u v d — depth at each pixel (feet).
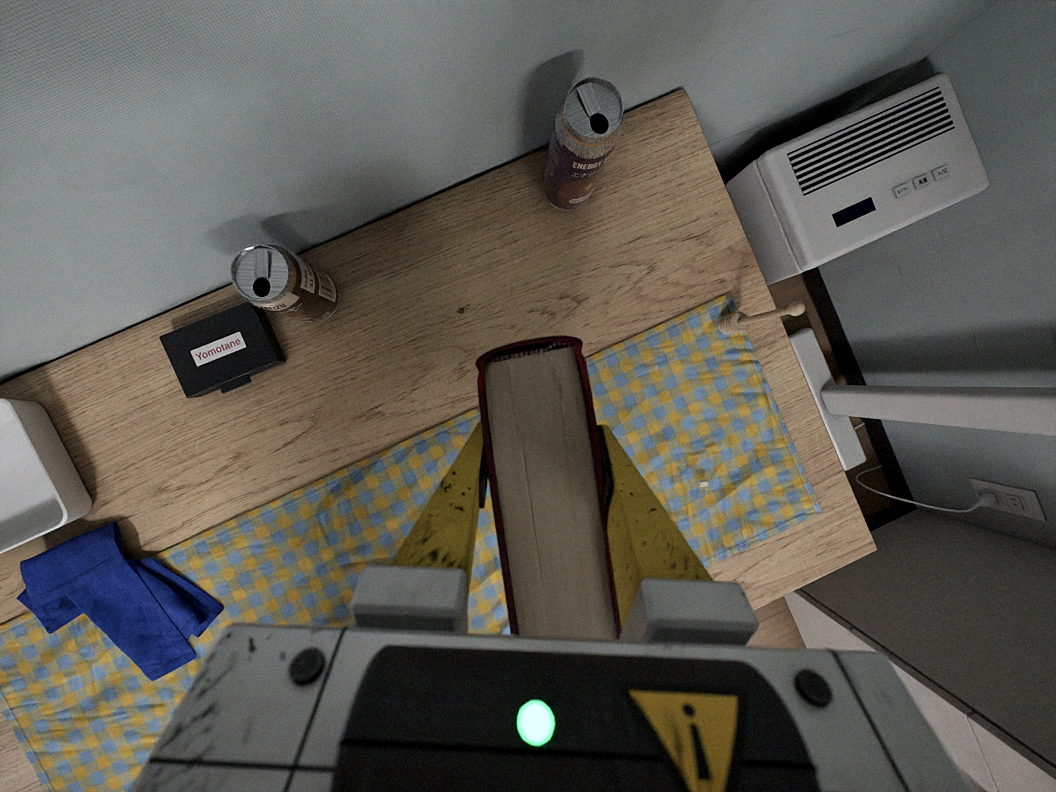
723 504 1.509
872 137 2.180
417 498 1.450
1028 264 2.382
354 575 1.446
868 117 2.177
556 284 1.460
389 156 1.141
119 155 0.785
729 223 1.486
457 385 1.452
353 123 0.966
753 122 2.199
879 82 2.504
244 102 0.793
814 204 2.175
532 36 0.950
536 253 1.453
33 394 1.379
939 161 2.204
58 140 0.709
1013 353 2.634
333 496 1.435
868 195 2.189
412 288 1.435
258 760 0.227
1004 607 2.664
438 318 1.442
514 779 0.193
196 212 1.022
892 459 3.874
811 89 2.100
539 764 0.196
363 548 1.445
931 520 3.614
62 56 0.597
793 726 0.213
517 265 1.451
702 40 1.262
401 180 1.279
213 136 0.835
